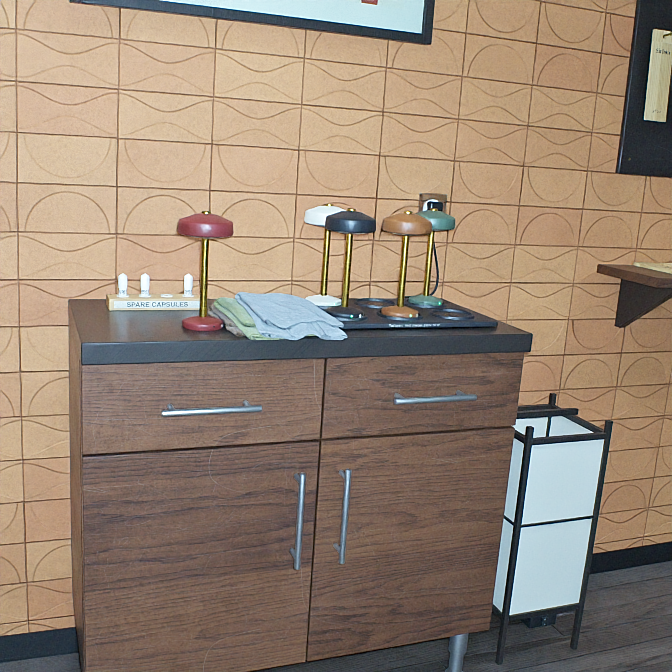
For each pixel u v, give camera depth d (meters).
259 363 1.493
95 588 1.478
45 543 1.816
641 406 2.365
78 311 1.592
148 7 1.615
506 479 1.762
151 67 1.665
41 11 1.566
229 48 1.713
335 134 1.841
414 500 1.687
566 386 2.247
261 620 1.621
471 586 1.797
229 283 1.832
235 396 1.491
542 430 2.141
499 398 1.705
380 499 1.656
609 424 1.915
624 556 2.485
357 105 1.843
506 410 1.719
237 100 1.744
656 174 2.173
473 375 1.668
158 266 1.766
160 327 1.501
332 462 1.596
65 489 1.804
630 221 2.196
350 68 1.818
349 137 1.854
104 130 1.661
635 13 2.048
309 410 1.552
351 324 1.581
